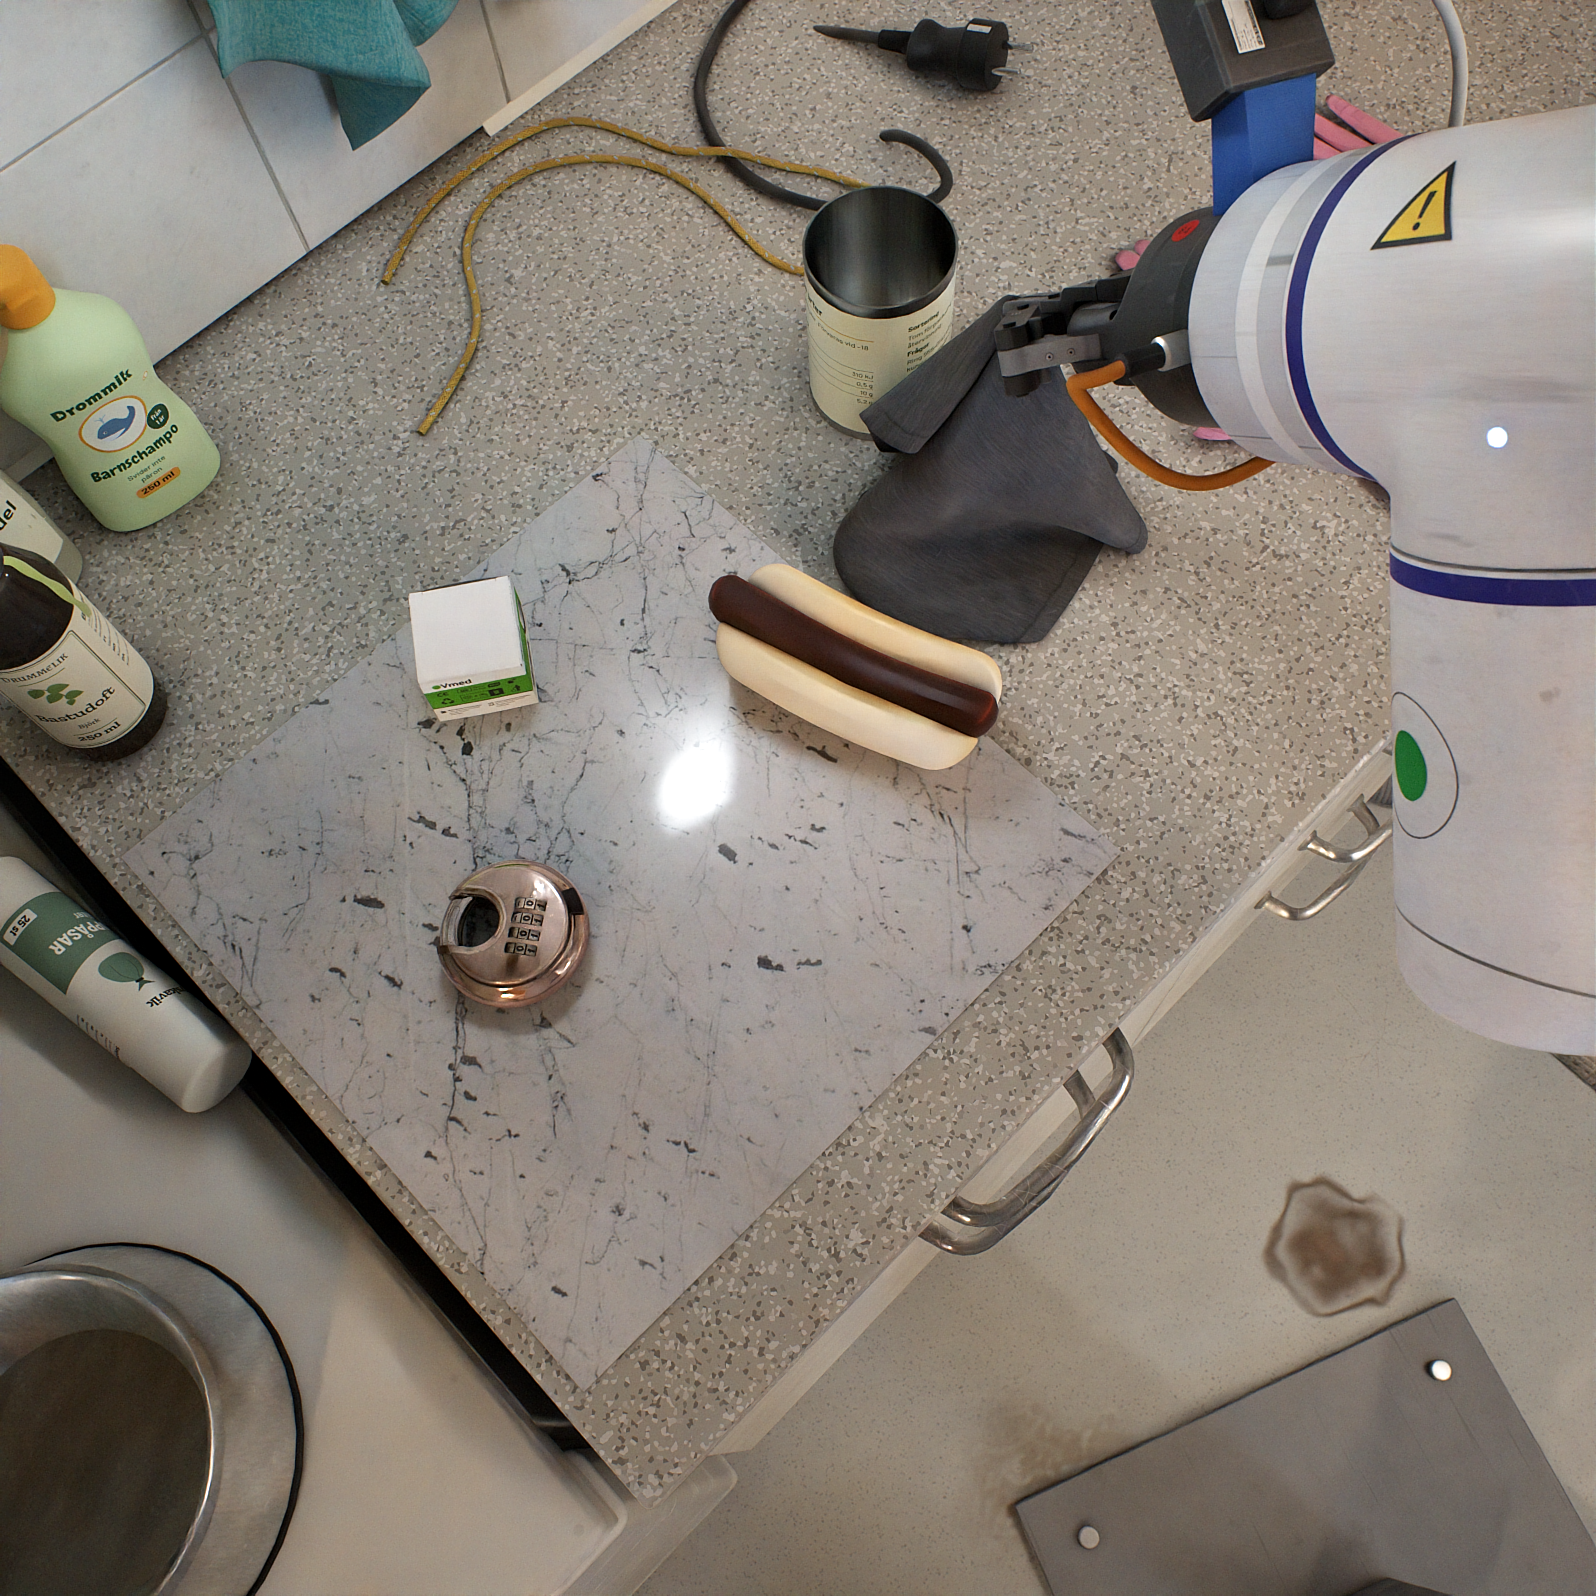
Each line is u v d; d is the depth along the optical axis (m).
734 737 0.757
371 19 0.717
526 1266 0.666
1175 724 0.752
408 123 0.869
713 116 0.912
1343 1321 1.489
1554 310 0.361
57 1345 0.703
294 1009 0.714
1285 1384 1.457
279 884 0.737
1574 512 0.384
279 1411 0.680
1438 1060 1.580
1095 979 0.705
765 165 0.897
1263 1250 1.516
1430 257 0.395
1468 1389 1.449
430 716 0.768
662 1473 0.634
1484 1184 1.532
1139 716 0.754
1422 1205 1.526
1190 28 0.479
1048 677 0.764
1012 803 0.738
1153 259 0.526
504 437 0.832
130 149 0.755
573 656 0.778
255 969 0.722
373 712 0.770
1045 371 0.579
